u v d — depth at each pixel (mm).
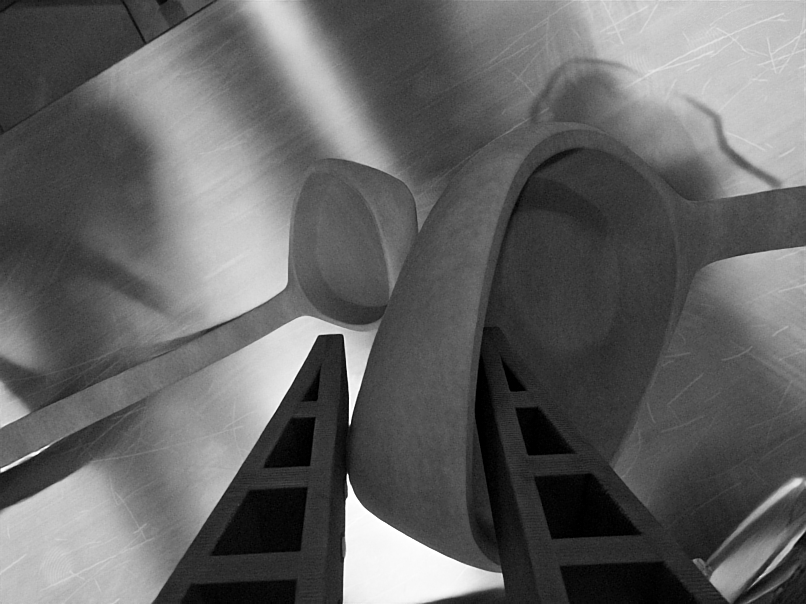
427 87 339
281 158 346
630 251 147
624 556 67
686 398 313
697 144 321
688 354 314
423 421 84
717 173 319
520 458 79
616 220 142
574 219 135
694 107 322
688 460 311
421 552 323
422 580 322
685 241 147
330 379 94
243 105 351
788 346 309
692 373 314
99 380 349
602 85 328
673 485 311
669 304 147
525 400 89
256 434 337
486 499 120
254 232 345
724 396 311
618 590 69
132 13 1187
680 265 146
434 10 342
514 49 335
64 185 360
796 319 310
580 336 145
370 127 341
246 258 345
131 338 349
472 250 88
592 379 147
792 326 310
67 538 345
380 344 93
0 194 364
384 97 342
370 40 345
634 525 70
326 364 97
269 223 344
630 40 328
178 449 342
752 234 157
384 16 345
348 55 346
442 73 339
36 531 347
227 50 354
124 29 1187
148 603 337
